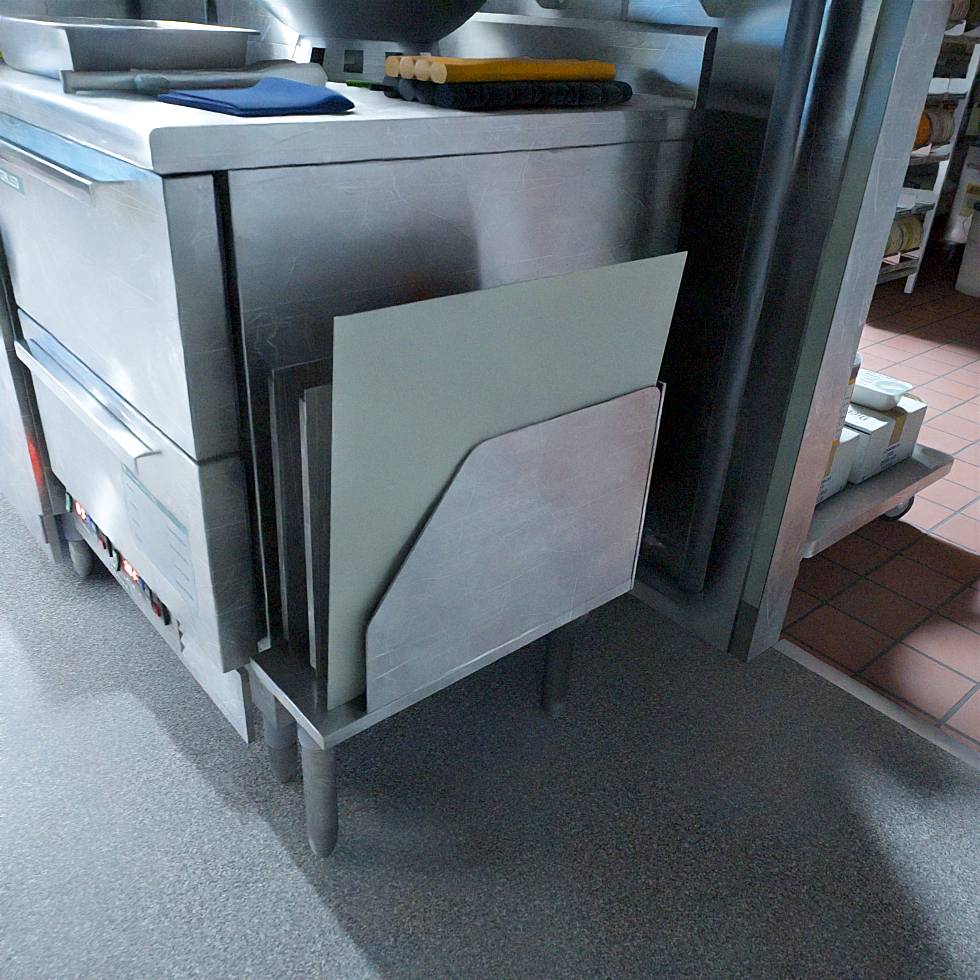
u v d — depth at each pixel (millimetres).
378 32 1233
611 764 1327
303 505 980
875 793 1303
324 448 883
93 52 1010
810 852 1203
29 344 1259
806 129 1185
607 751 1350
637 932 1084
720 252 1342
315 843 1132
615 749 1354
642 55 1233
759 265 1232
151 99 938
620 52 1259
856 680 1528
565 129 1054
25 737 1314
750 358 1313
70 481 1393
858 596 1757
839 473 1790
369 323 751
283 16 1251
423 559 934
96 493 1284
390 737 1352
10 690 1400
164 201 787
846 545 1930
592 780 1297
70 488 1407
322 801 1091
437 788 1269
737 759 1349
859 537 1963
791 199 1230
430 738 1355
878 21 1082
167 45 1061
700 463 1489
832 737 1402
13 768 1261
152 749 1306
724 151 1289
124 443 998
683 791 1287
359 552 884
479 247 1044
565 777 1299
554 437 997
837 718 1441
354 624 934
